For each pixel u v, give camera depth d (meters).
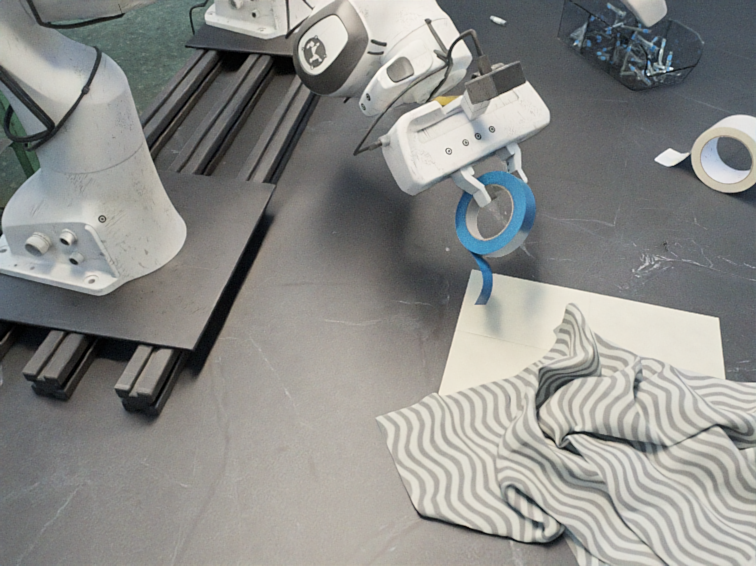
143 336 0.680
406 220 0.885
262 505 0.596
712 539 0.559
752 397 0.652
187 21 3.091
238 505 0.596
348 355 0.720
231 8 1.183
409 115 0.648
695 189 0.932
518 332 0.742
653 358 0.699
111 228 0.693
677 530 0.565
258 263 0.826
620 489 0.582
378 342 0.733
